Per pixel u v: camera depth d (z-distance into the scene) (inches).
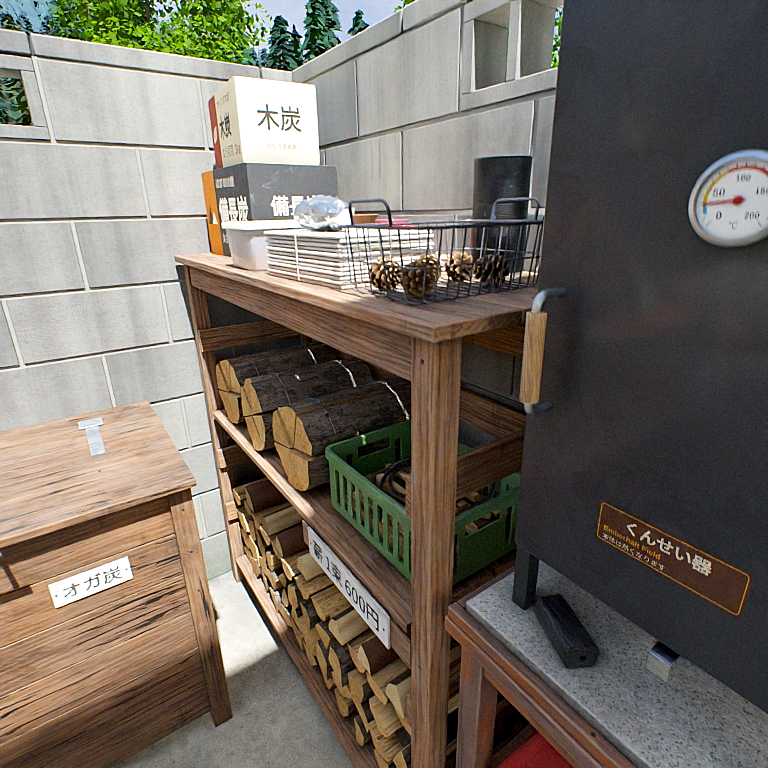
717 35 12.60
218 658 50.32
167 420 63.54
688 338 14.75
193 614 47.15
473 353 43.82
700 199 13.49
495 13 35.29
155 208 56.08
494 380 42.33
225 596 70.72
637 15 14.04
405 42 42.62
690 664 21.40
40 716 41.49
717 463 14.82
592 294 17.08
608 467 18.03
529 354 17.84
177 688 48.78
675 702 19.78
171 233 57.76
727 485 14.72
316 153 49.75
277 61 1688.53
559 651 21.63
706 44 12.83
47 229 50.84
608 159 15.62
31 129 47.96
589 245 16.79
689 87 13.36
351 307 25.34
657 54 13.83
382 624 31.85
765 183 12.23
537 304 17.33
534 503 21.55
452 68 38.83
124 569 42.07
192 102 55.32
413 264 25.33
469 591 33.00
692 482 15.57
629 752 18.19
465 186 40.35
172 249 58.30
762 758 17.72
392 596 32.18
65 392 55.89
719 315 13.93
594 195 16.26
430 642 27.69
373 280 27.75
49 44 47.03
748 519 14.43
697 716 19.22
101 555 40.75
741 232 12.86
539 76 32.71
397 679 36.72
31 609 38.71
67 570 39.49
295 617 55.01
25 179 48.73
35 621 39.14
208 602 47.76
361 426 43.28
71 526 38.75
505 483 36.78
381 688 38.57
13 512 38.23
